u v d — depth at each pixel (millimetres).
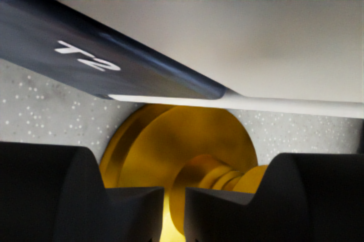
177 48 90
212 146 214
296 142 277
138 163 193
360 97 86
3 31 107
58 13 89
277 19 63
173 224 202
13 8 86
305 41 68
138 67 105
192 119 209
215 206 78
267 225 50
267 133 261
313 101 103
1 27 104
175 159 202
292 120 273
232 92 121
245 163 230
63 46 105
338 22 59
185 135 206
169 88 118
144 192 85
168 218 201
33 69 148
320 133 291
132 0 72
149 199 90
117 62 106
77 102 189
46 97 181
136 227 77
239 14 66
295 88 93
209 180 195
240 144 228
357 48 65
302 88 92
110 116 199
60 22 90
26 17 90
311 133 285
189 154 206
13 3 84
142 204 82
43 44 109
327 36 64
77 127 190
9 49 127
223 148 219
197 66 99
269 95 105
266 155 261
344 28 60
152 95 134
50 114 183
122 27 87
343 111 99
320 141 292
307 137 283
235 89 108
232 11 65
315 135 288
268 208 50
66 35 95
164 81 112
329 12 57
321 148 293
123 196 71
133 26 84
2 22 99
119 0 73
